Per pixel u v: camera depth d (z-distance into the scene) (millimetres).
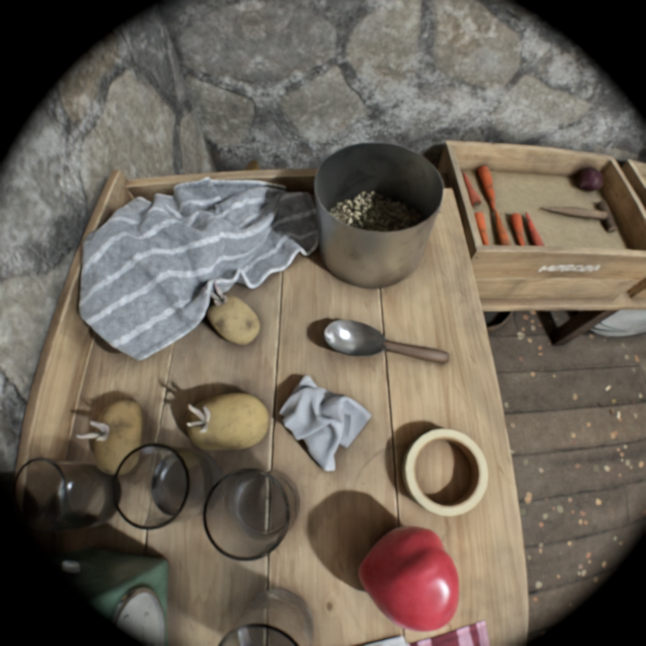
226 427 354
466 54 729
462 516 360
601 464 1142
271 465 391
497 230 891
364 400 418
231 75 778
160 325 404
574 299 990
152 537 349
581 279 878
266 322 464
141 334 396
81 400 417
